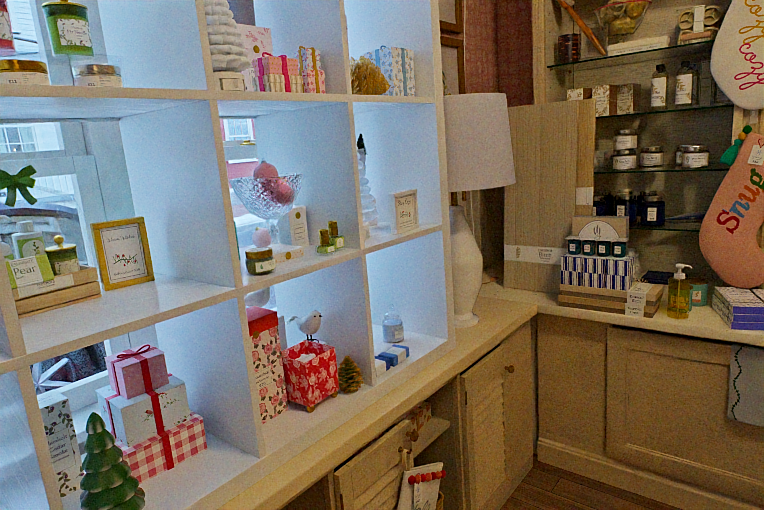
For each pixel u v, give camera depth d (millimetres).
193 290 1003
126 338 1318
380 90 1359
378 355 1477
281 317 1377
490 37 2494
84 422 1178
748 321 1610
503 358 1830
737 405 1672
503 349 1825
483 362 1717
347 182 1250
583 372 2027
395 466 1372
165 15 948
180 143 1006
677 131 2124
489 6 2465
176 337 1186
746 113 1704
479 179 1591
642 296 1774
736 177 1725
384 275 1732
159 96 847
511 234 2207
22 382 724
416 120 1523
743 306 1607
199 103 939
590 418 2049
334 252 1257
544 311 2010
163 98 853
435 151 1505
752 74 1643
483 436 1762
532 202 2130
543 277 2141
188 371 1184
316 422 1193
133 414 1012
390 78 1412
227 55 984
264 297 1353
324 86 1208
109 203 1261
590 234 1926
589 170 2002
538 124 2073
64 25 926
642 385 1881
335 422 1235
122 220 1059
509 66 2539
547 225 2102
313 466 1105
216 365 1098
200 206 1008
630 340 1866
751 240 1721
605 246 1841
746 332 1603
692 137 2095
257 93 997
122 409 995
